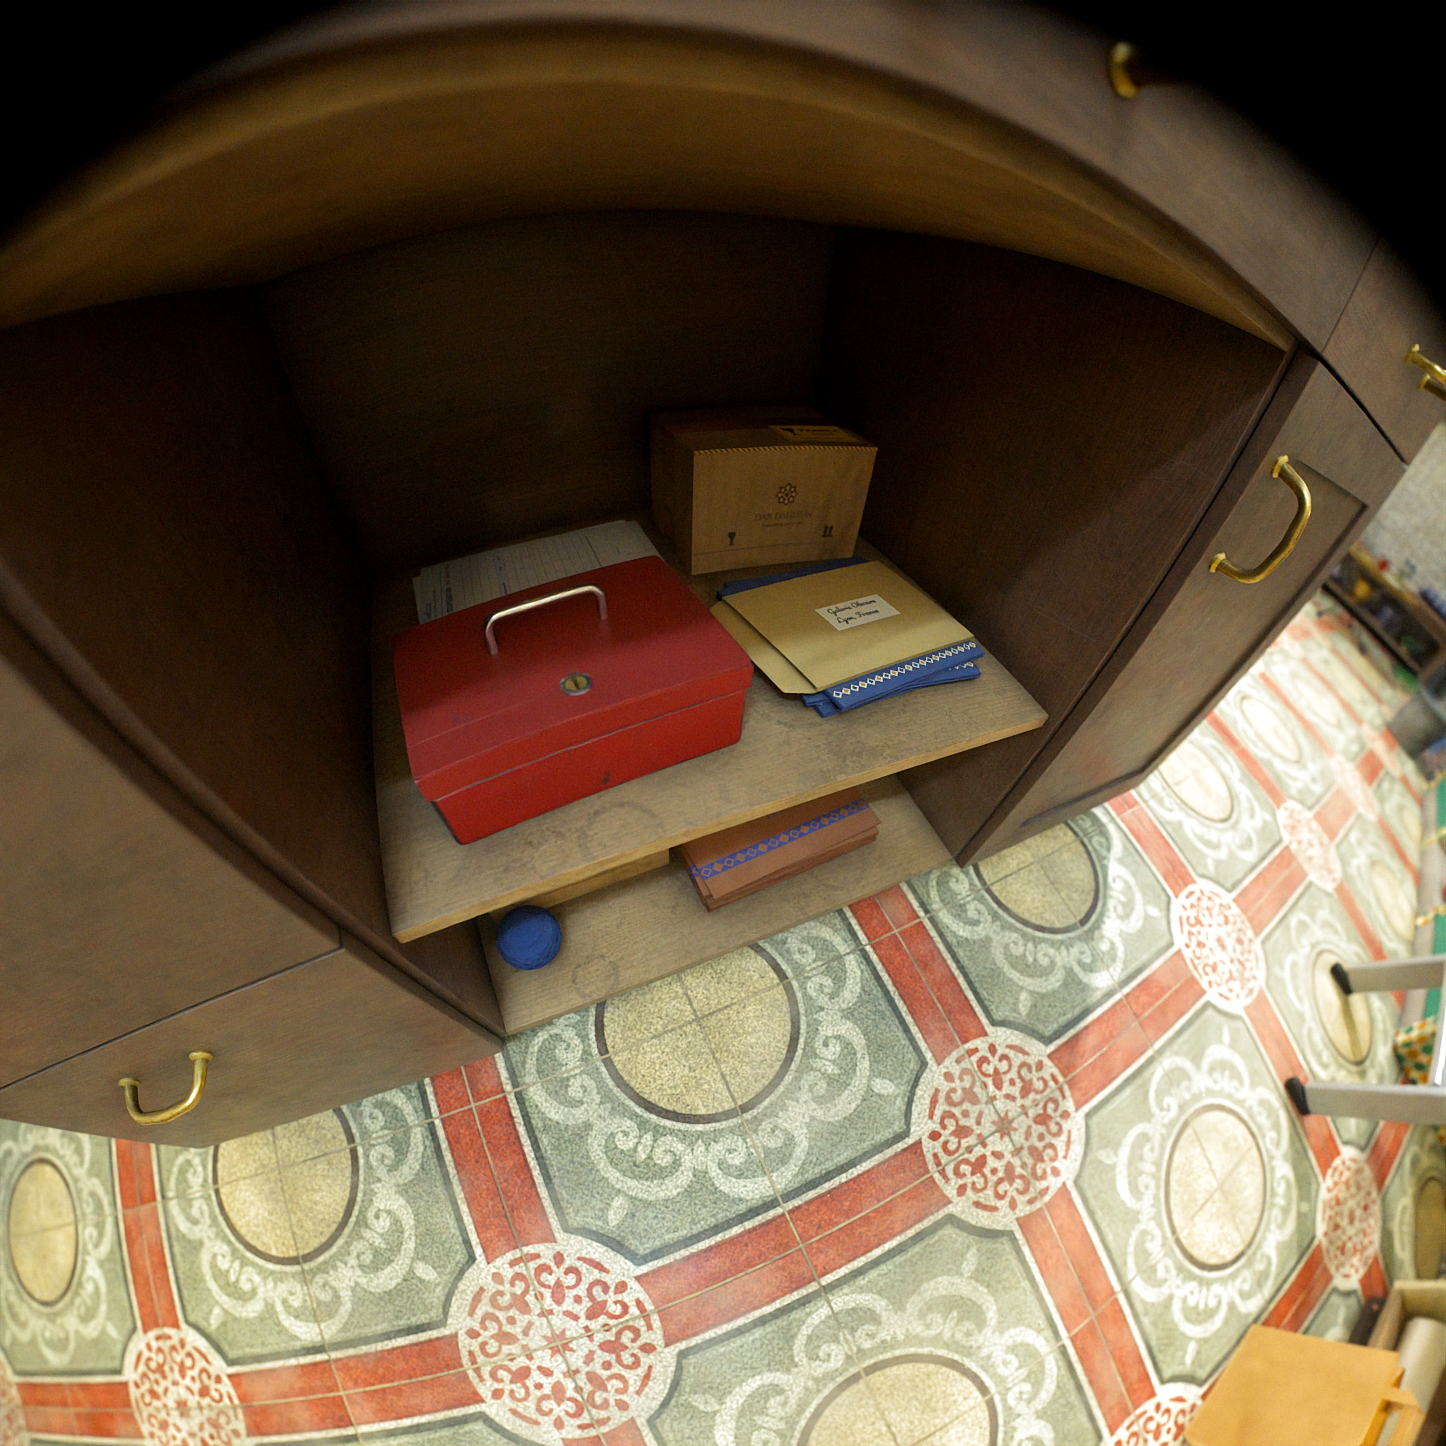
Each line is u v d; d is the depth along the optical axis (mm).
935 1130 642
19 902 144
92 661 116
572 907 681
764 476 478
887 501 557
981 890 810
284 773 261
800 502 516
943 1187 607
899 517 552
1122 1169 598
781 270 402
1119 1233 555
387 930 357
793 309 451
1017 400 334
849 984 738
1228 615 381
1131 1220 561
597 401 501
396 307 325
